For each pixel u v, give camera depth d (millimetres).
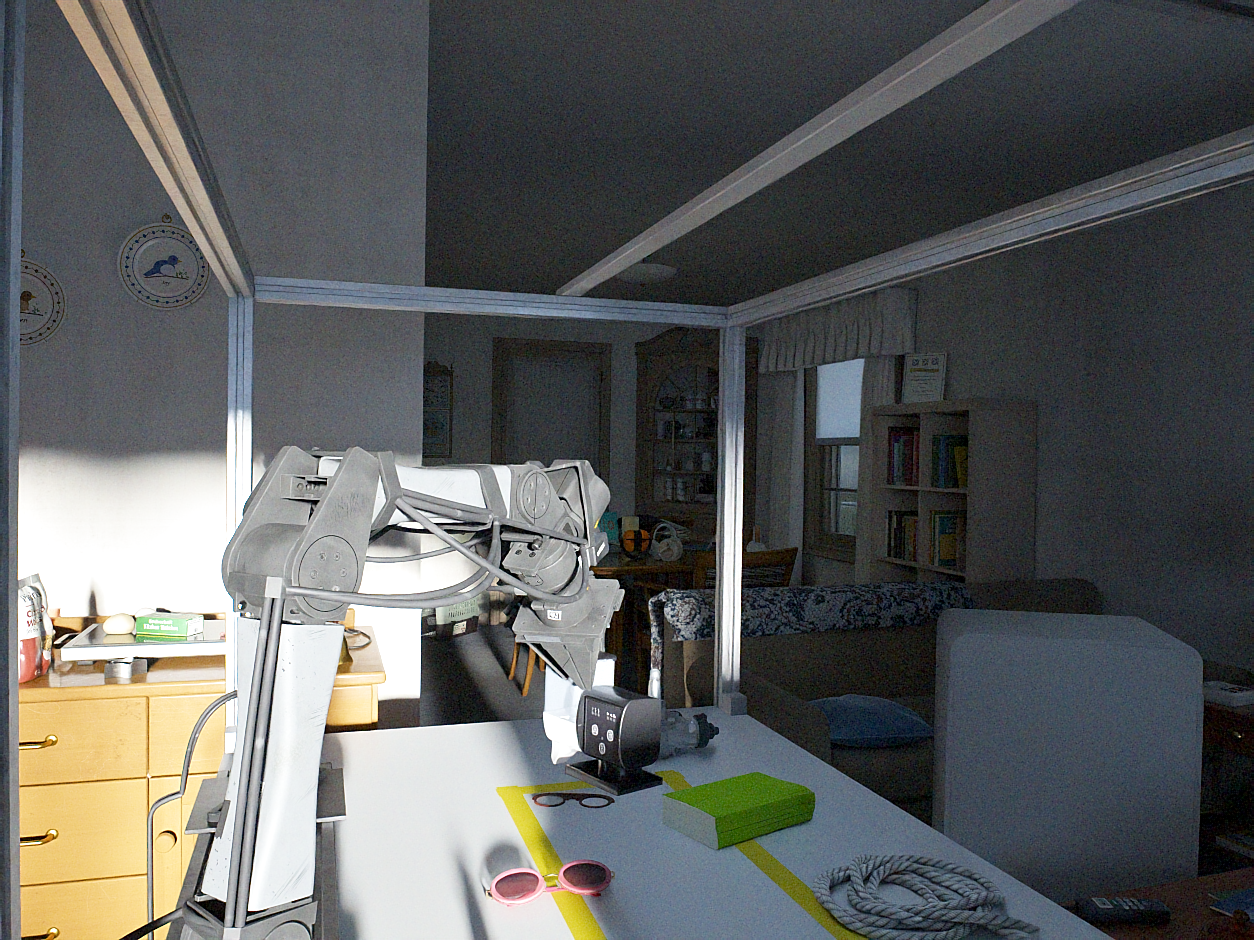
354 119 2287
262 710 611
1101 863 2050
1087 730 2055
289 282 1618
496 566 748
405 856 1179
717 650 1909
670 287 6459
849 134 863
